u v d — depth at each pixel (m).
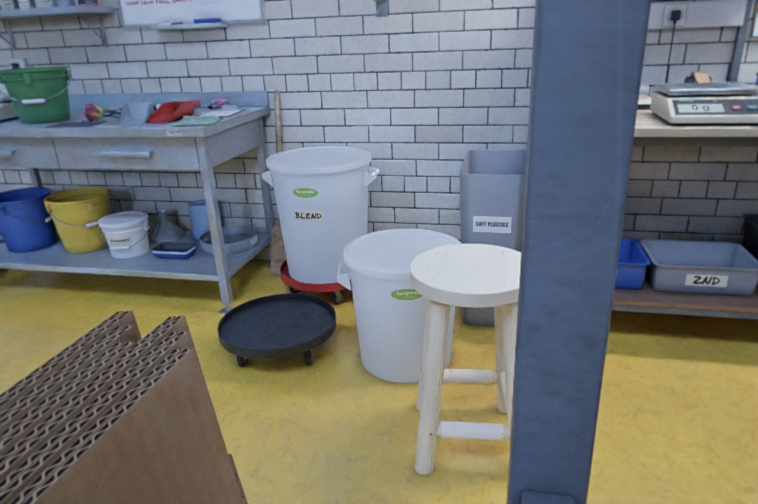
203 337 2.514
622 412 1.921
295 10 2.768
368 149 2.953
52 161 2.616
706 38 2.437
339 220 2.579
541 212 0.179
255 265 3.276
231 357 2.348
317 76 2.867
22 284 3.150
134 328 0.239
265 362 2.302
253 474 1.717
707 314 2.170
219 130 2.472
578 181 0.173
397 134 2.890
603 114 0.164
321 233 2.584
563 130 0.168
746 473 1.643
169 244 2.957
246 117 2.718
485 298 1.448
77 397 0.194
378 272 1.928
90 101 3.169
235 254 2.902
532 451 0.214
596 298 0.185
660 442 1.777
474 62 2.679
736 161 2.593
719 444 1.759
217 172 3.197
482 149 2.824
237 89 2.986
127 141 2.490
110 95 3.128
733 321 2.462
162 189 3.318
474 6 2.588
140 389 0.198
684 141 1.956
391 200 3.032
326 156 2.683
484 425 1.649
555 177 0.174
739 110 1.897
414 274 1.571
